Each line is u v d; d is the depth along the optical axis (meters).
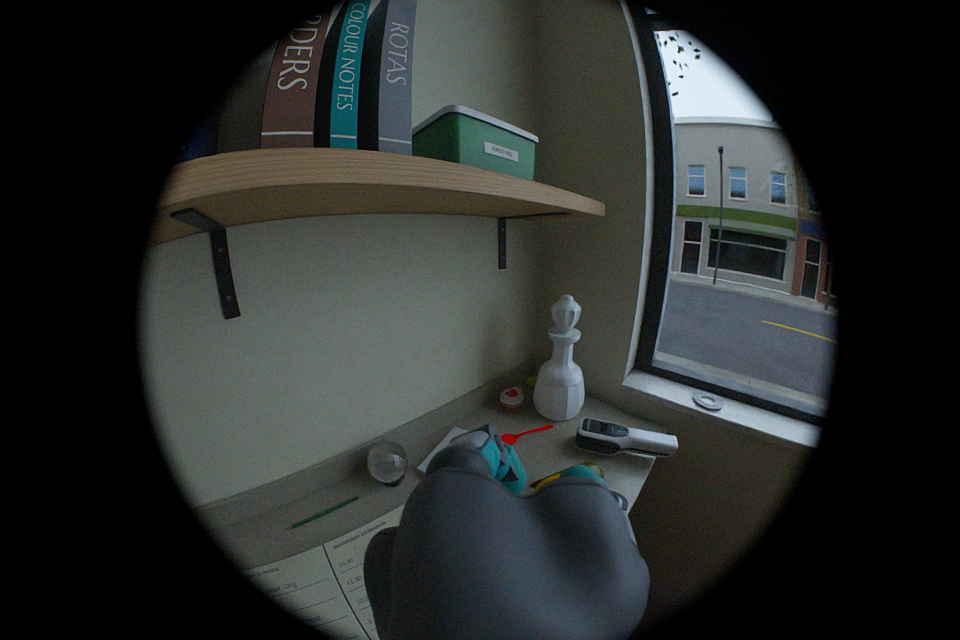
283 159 0.146
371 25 0.190
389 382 0.498
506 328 0.719
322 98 0.202
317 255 0.357
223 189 0.121
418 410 0.564
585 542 0.053
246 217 0.228
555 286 0.753
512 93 0.540
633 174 0.510
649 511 0.647
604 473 0.455
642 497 0.663
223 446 0.283
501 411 0.673
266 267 0.307
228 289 0.269
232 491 0.289
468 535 0.053
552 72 0.552
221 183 0.118
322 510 0.366
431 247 0.500
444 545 0.050
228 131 0.206
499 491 0.071
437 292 0.534
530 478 0.462
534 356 0.857
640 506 0.671
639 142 0.473
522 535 0.057
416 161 0.224
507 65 0.503
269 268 0.311
